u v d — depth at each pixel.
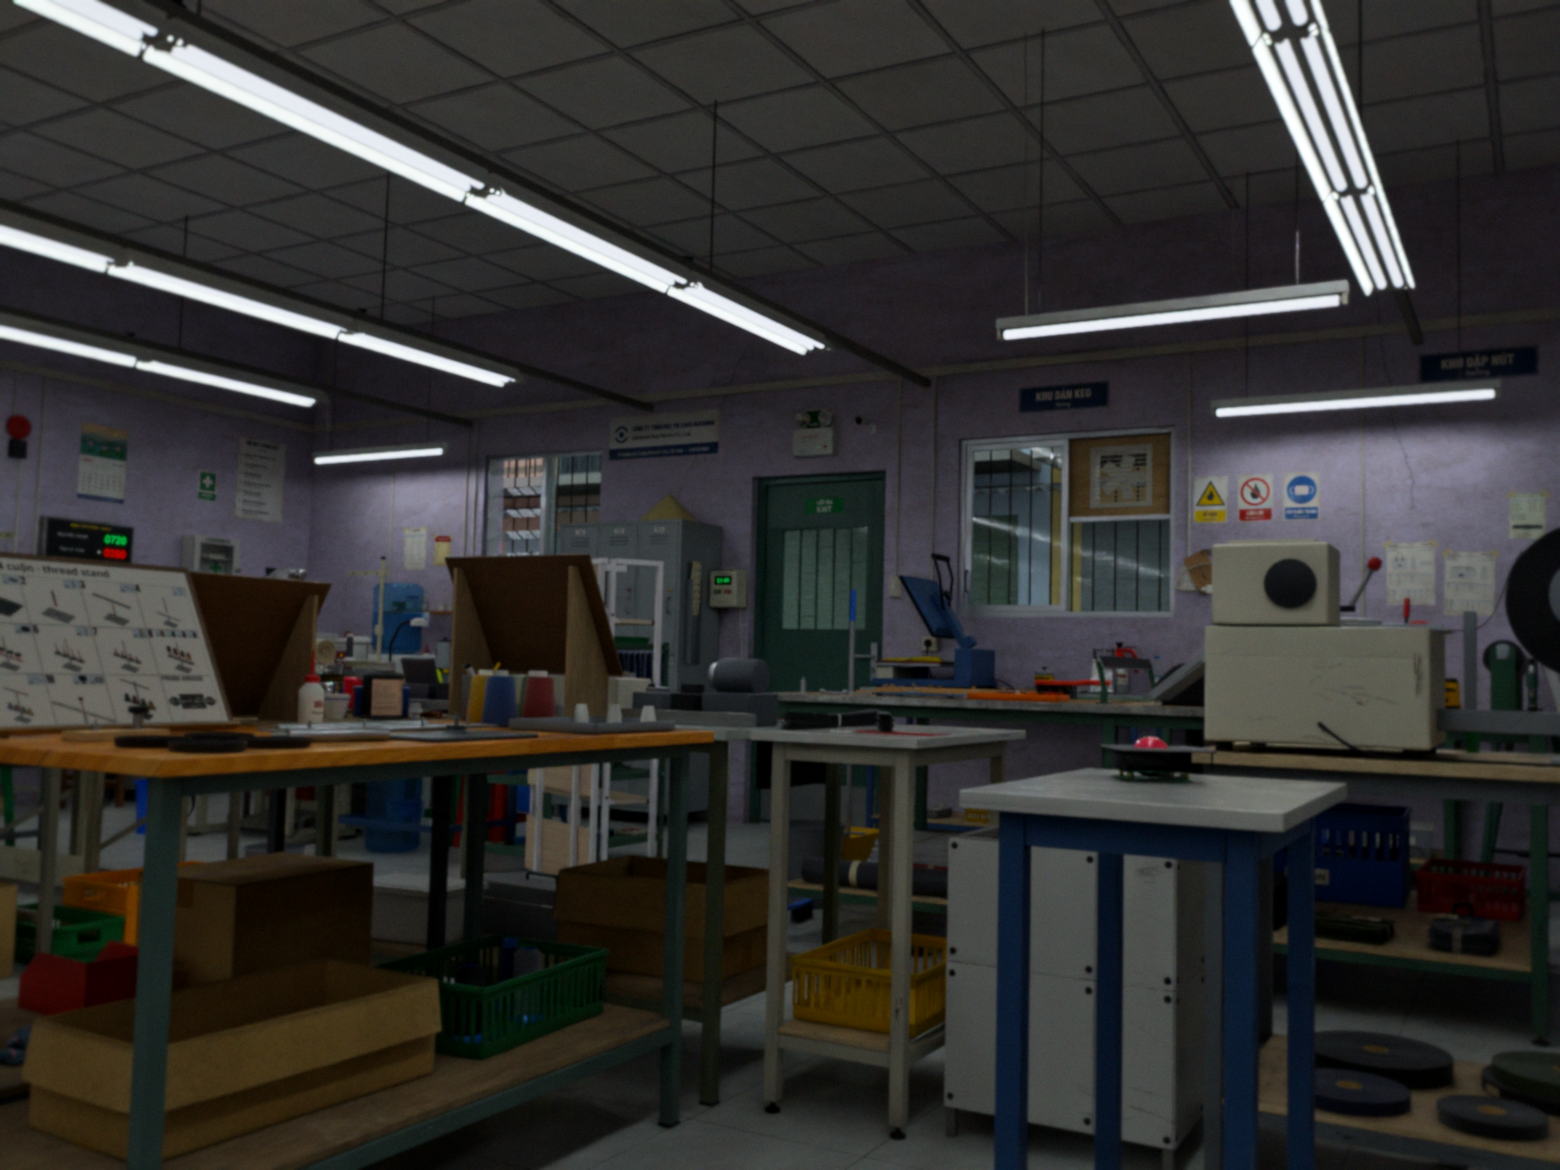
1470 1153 2.247
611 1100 2.904
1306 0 3.165
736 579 8.095
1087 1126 2.586
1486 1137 2.257
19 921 4.063
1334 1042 2.697
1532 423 6.225
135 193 7.137
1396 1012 3.858
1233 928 1.408
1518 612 2.479
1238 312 4.640
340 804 7.070
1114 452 7.289
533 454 9.160
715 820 2.922
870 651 7.903
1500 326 6.317
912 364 7.787
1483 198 6.389
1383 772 2.318
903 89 5.629
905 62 5.380
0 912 3.831
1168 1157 2.513
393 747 2.040
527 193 4.658
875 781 7.831
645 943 3.141
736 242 7.706
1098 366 7.247
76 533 8.460
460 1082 2.309
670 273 5.318
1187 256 7.054
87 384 8.569
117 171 6.817
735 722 3.065
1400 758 2.341
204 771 1.752
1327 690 2.408
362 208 7.284
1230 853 1.415
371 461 9.864
